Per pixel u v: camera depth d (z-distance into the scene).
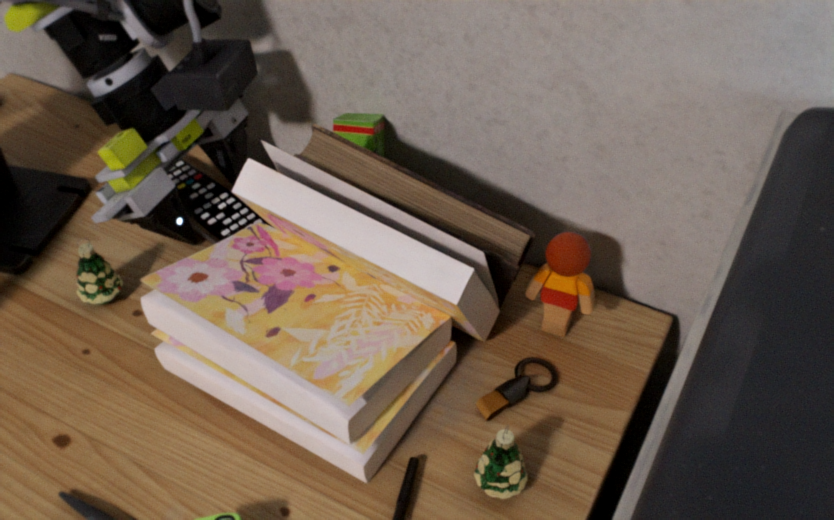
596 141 0.669
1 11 0.957
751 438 0.186
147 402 0.662
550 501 0.601
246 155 0.822
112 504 0.600
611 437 0.639
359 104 0.771
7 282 0.754
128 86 0.706
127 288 0.749
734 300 0.219
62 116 0.934
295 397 0.585
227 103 0.683
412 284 0.596
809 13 0.530
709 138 0.620
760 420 0.190
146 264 0.770
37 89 0.972
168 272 0.646
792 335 0.207
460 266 0.579
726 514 0.173
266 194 0.632
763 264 0.226
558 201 0.726
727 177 0.632
